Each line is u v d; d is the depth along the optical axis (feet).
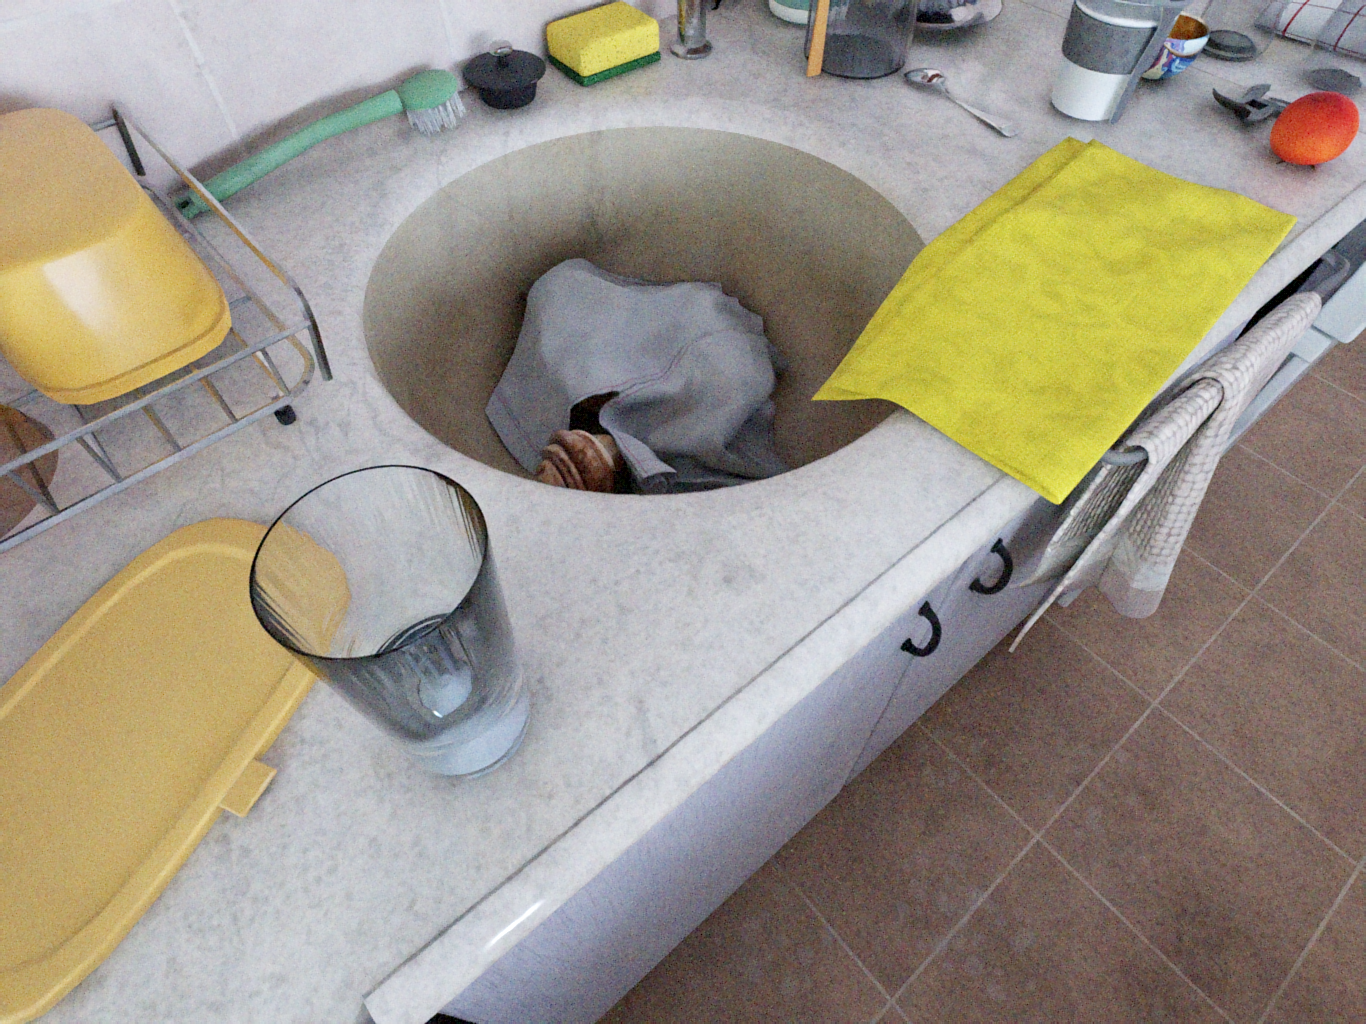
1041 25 2.621
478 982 1.524
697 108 2.311
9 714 1.177
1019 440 1.489
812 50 2.336
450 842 1.088
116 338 1.443
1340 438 5.455
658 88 2.366
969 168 2.102
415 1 2.126
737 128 2.293
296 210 1.990
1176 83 2.381
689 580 1.339
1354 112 1.986
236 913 1.035
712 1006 3.472
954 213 1.980
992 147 2.165
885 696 2.683
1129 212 1.938
